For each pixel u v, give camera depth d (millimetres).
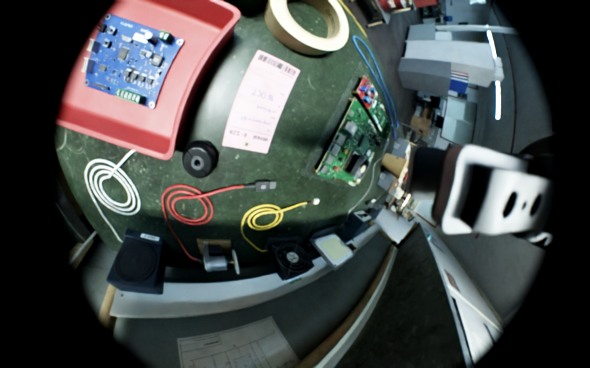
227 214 145
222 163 115
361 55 132
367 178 349
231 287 128
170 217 88
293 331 110
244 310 124
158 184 69
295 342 83
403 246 512
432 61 735
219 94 80
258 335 79
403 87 1638
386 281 319
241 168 131
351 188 311
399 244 590
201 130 86
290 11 56
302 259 230
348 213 387
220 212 137
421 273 151
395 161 321
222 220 143
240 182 138
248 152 128
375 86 187
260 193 163
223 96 84
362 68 149
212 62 54
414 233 485
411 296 110
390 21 656
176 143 59
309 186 212
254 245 199
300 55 98
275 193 178
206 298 80
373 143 244
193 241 122
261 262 260
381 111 210
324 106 153
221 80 74
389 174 400
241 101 96
